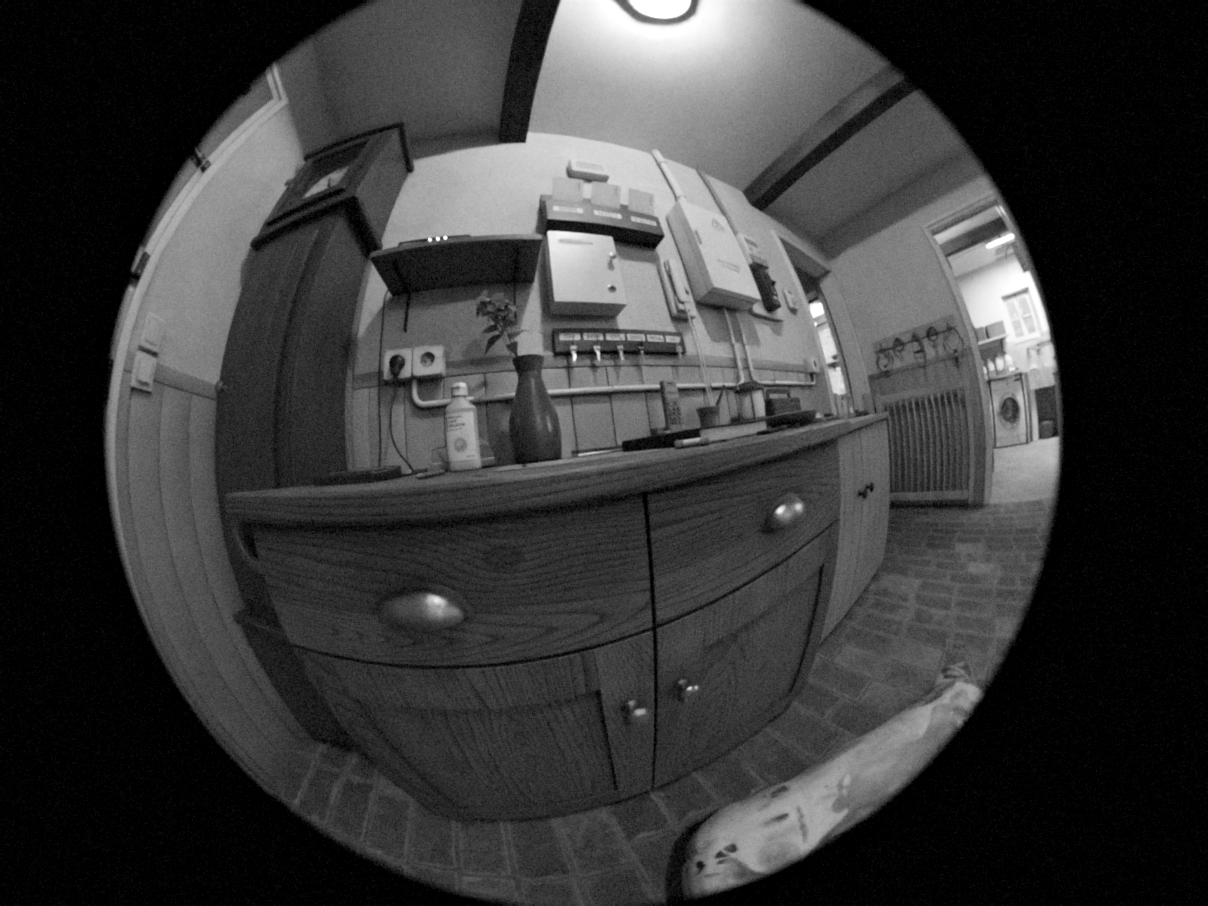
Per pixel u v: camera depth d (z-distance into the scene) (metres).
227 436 0.243
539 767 0.185
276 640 0.211
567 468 0.215
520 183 0.777
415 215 0.659
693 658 0.254
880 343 1.242
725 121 0.683
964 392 0.510
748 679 0.287
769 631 0.303
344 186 0.337
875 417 0.644
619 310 0.758
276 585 0.136
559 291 0.674
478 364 0.673
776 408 0.805
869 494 0.606
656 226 0.799
